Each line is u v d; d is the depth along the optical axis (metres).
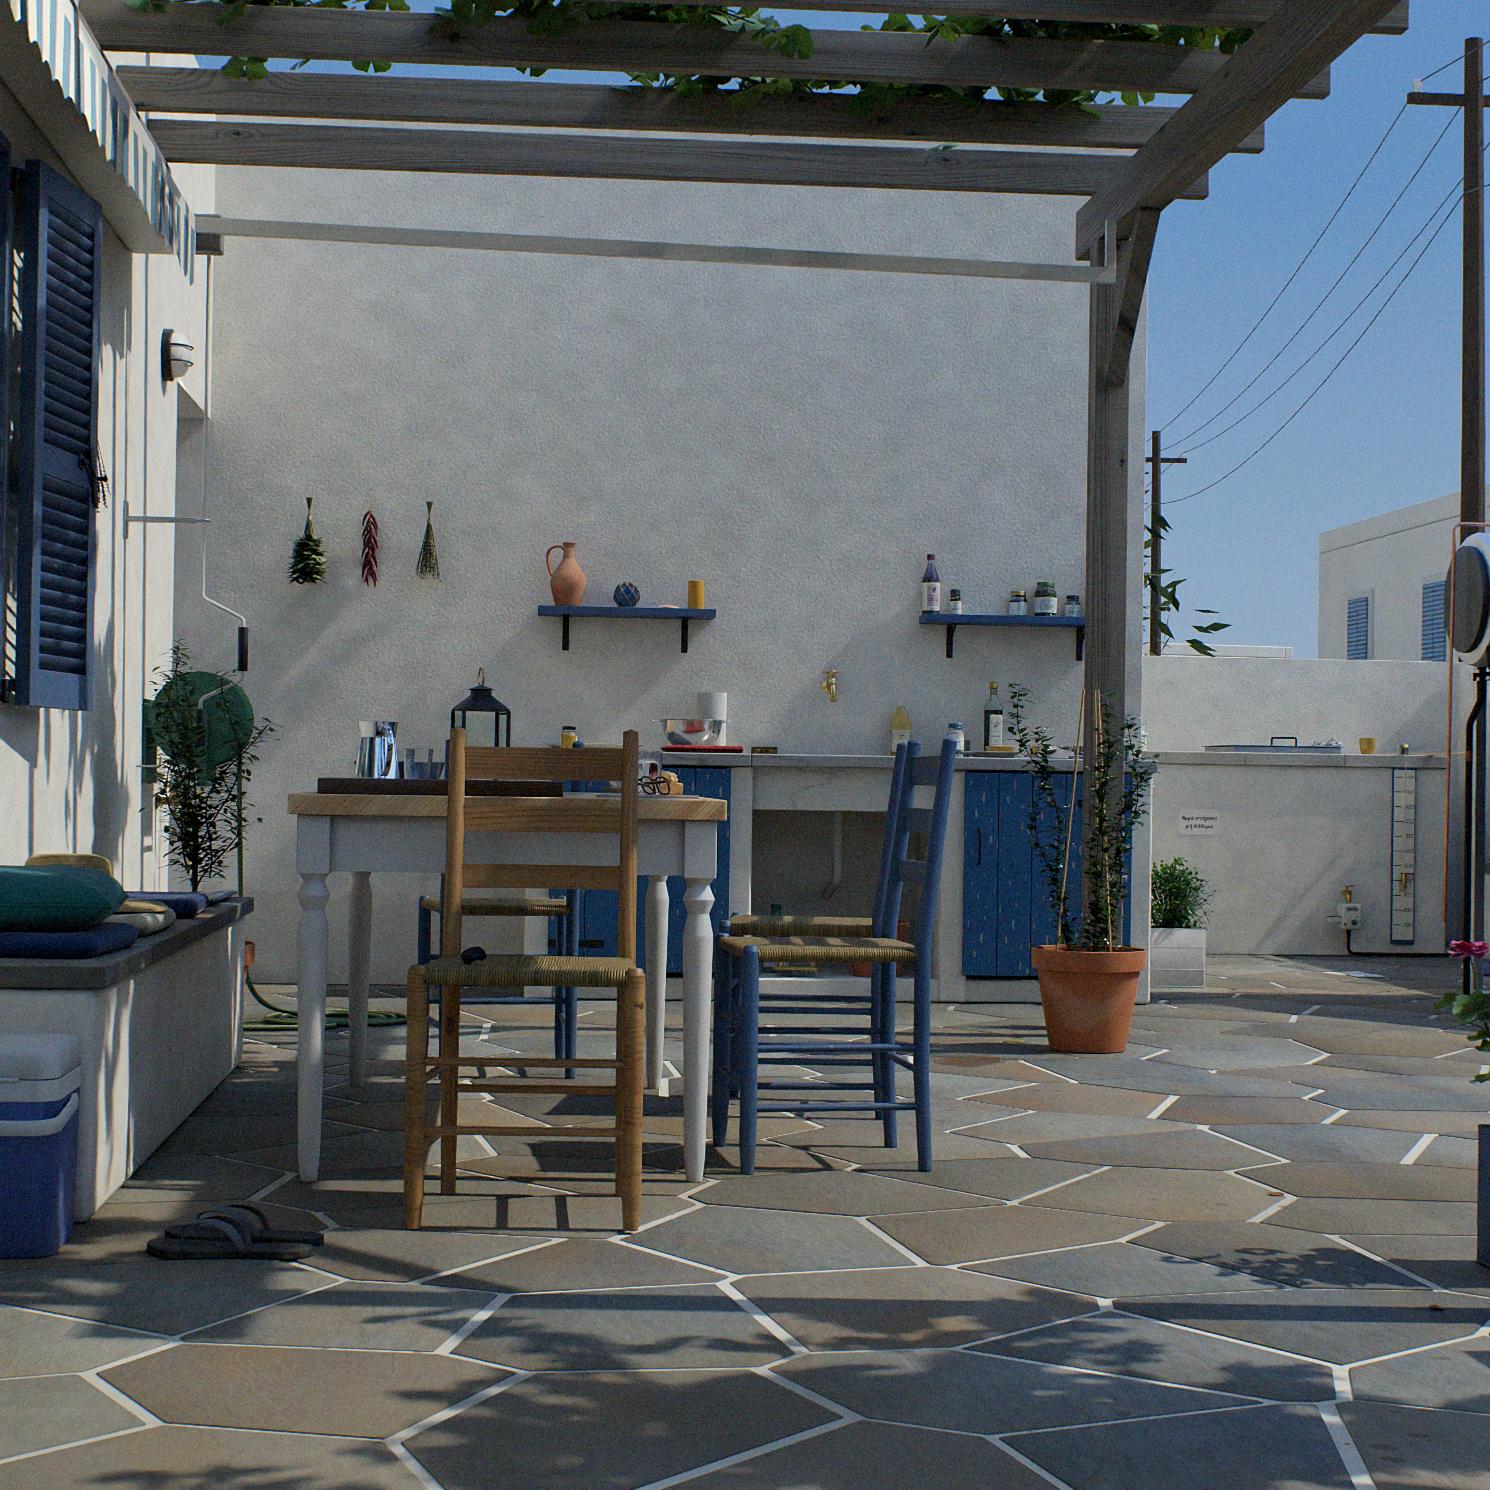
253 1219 4.547
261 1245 4.227
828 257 7.690
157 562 8.265
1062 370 9.869
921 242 9.828
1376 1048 7.836
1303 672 13.213
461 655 9.654
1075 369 9.874
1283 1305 3.942
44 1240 4.158
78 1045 4.353
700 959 5.033
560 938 7.092
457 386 9.666
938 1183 5.084
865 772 9.230
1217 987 10.124
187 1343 3.583
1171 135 7.166
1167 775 12.044
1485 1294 4.062
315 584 9.610
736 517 9.752
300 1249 4.194
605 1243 4.371
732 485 9.752
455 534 9.658
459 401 9.666
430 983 4.492
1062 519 9.862
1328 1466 3.011
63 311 6.050
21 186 5.943
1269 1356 3.590
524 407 9.687
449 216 9.672
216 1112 5.957
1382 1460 3.043
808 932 6.029
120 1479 2.877
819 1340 3.649
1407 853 12.123
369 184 9.647
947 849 9.210
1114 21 6.302
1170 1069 7.175
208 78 7.281
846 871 9.771
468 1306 3.839
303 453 9.612
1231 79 6.563
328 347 9.626
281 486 9.604
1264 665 13.196
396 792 5.038
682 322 9.743
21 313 5.968
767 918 6.254
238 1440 3.052
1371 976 10.804
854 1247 4.374
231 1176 5.024
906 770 5.576
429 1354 3.518
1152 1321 3.812
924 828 5.455
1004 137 7.479
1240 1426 3.193
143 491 7.934
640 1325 3.725
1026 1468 2.982
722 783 9.118
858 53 6.824
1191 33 6.601
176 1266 4.108
